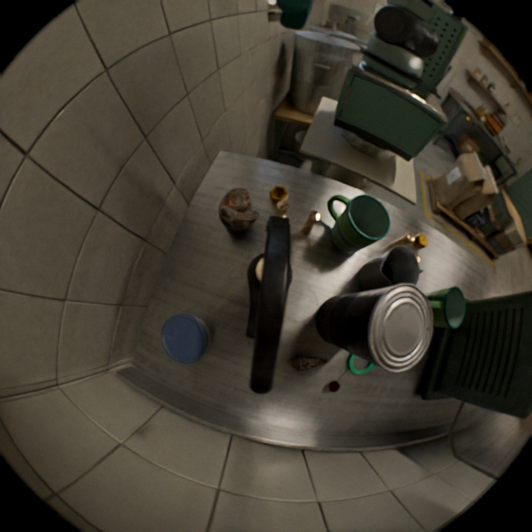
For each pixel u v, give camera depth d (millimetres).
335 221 374
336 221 354
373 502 90
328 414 308
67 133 111
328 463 219
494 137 757
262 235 394
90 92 104
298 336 349
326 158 427
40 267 135
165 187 370
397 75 188
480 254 1254
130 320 377
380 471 170
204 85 309
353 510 85
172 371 332
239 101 504
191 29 153
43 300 144
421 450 200
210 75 305
